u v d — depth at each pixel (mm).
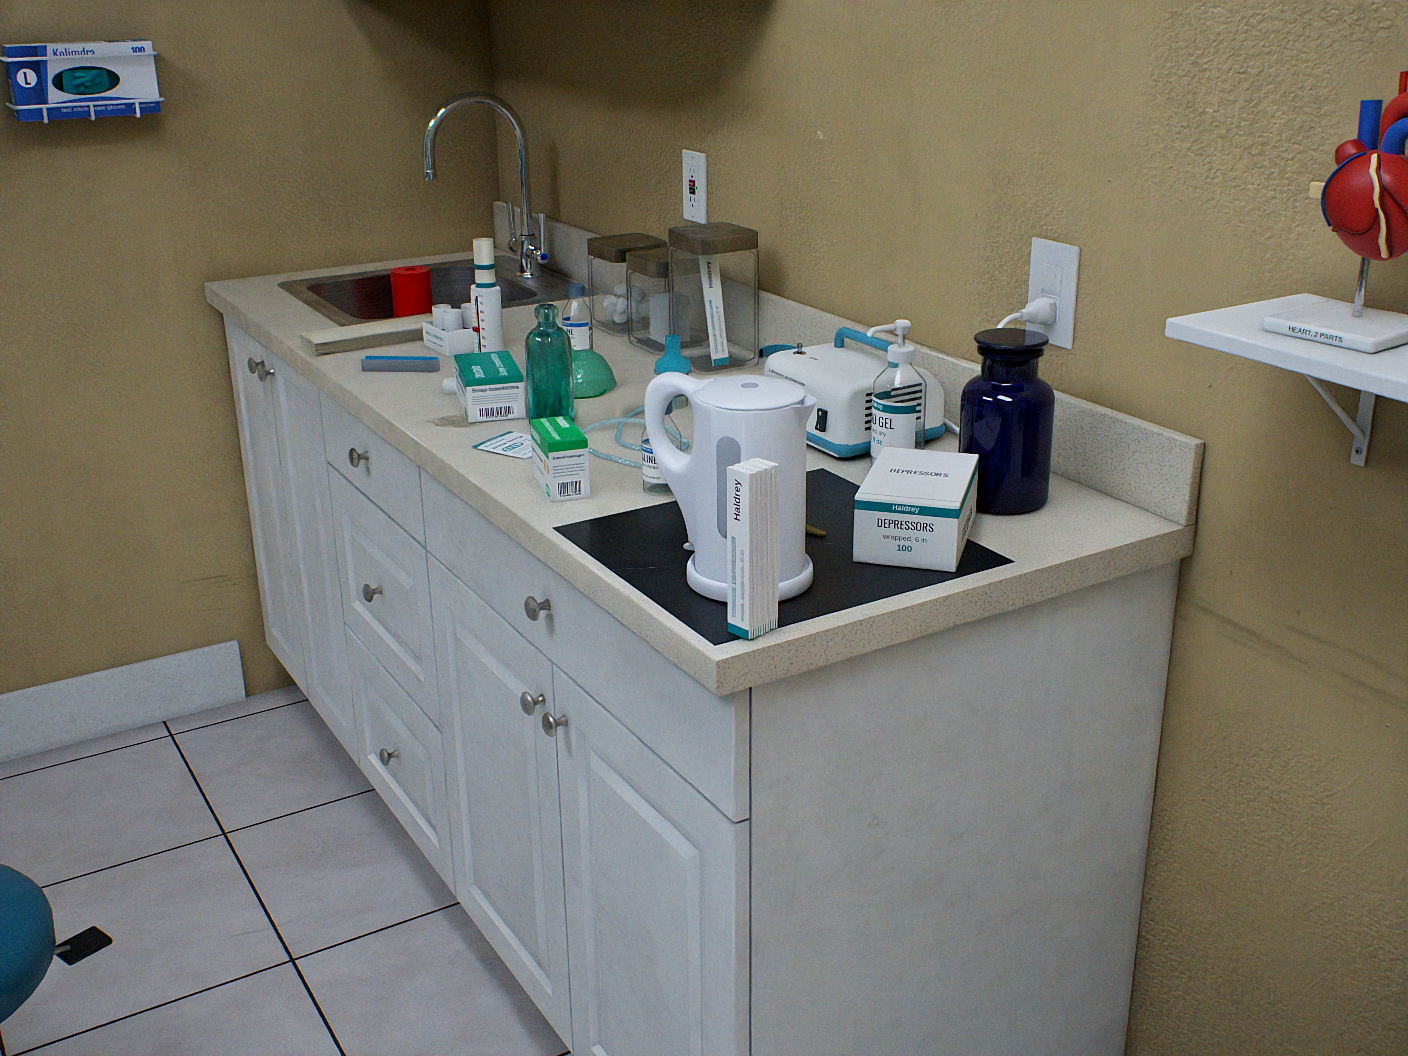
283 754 3008
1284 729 1636
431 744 2306
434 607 2158
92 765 2974
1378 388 1223
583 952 1910
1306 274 1496
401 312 2865
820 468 1868
